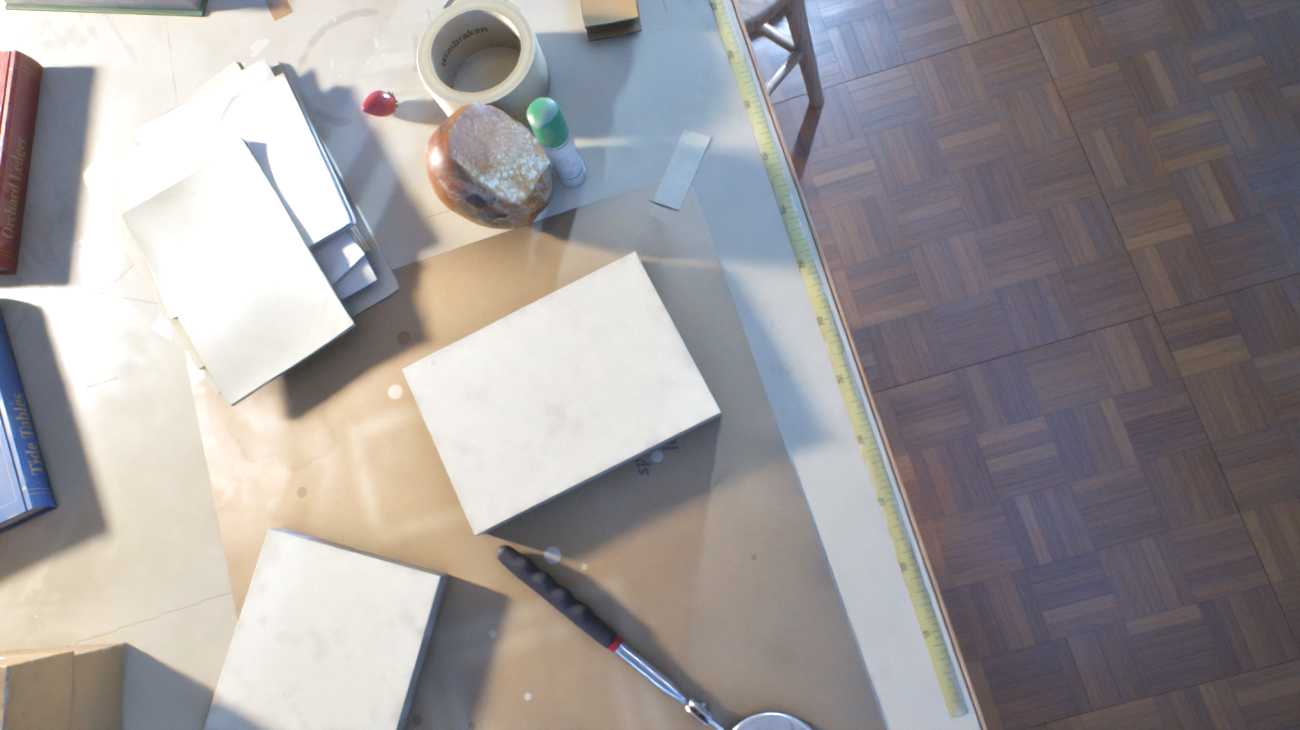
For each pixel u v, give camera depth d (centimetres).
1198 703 115.5
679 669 51.9
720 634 52.0
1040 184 132.0
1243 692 115.1
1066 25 136.5
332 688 52.5
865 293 131.9
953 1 139.6
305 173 59.2
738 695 51.2
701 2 60.6
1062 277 128.8
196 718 54.9
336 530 56.2
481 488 53.2
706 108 59.0
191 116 62.3
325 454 57.3
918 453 126.3
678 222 57.5
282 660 53.2
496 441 53.7
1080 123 133.1
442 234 59.5
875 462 52.9
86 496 58.8
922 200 133.7
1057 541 121.6
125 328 61.0
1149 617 118.3
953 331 129.2
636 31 59.9
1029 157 133.0
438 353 55.3
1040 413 125.3
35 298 62.3
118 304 61.4
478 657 53.5
